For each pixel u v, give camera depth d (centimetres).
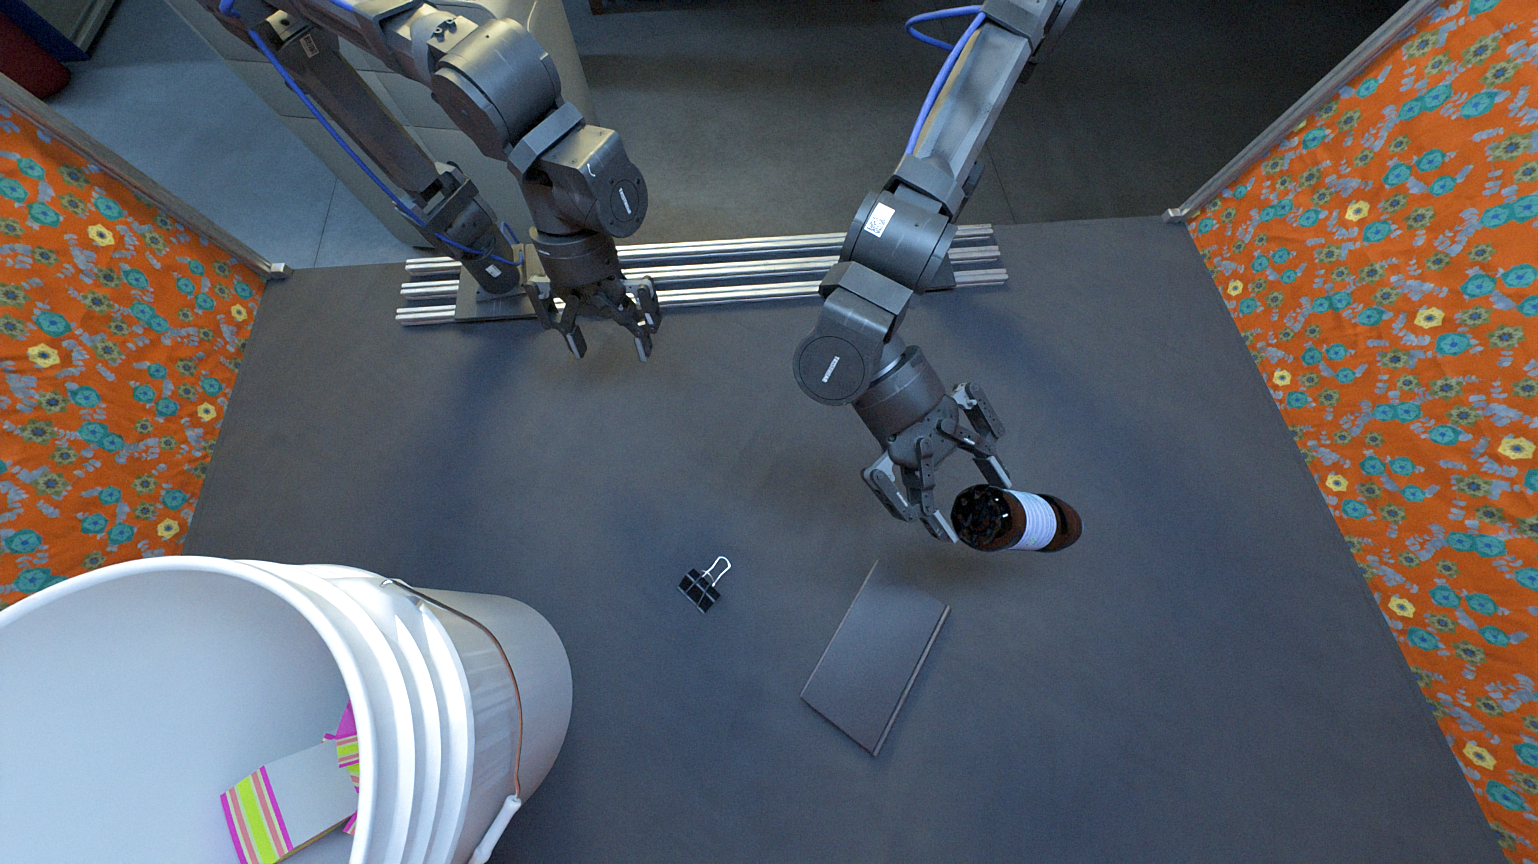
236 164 201.7
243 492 66.1
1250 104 226.9
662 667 59.6
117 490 57.2
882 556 64.8
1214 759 57.3
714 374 73.8
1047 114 221.8
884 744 57.2
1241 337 78.0
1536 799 52.1
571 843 53.3
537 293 50.1
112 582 28.4
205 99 214.4
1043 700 59.2
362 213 194.0
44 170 53.1
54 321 52.9
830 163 208.5
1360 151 62.1
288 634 44.8
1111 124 220.3
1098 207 202.8
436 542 64.3
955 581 63.9
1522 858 53.4
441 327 75.7
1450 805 56.2
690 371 73.9
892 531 66.0
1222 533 66.8
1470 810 56.1
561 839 53.4
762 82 225.5
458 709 33.6
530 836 53.5
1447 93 54.4
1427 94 55.9
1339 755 57.7
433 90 35.0
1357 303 63.6
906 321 77.8
